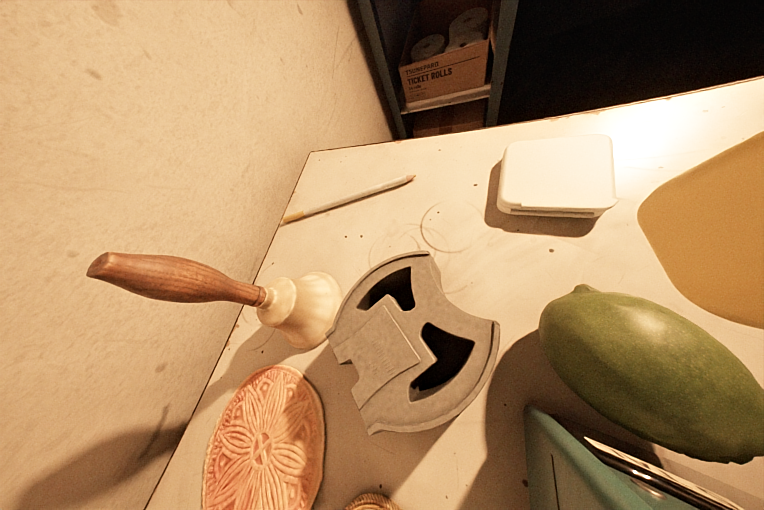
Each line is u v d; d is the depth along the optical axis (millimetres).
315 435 182
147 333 225
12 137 164
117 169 200
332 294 224
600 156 181
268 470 185
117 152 200
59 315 182
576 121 218
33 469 185
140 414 228
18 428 177
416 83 670
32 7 171
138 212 213
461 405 114
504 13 470
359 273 234
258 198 321
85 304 191
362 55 563
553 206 177
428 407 120
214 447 210
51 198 175
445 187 240
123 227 205
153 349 230
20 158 166
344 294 230
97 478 212
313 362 212
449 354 170
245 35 294
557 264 174
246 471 191
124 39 204
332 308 217
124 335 212
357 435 175
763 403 92
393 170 279
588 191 173
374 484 159
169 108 229
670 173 175
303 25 381
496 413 151
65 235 181
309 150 411
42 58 173
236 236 296
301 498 170
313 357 214
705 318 139
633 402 100
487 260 193
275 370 219
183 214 242
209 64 258
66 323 185
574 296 129
